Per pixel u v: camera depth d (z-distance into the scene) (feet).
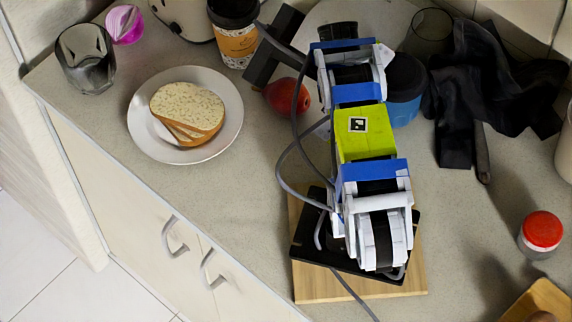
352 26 4.409
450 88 5.286
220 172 5.306
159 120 5.468
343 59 4.269
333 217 4.671
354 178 3.875
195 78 5.562
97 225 7.676
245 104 5.518
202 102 5.348
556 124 5.365
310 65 4.333
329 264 4.933
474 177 5.234
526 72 5.392
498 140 5.342
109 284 8.198
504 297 4.890
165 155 5.311
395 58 5.146
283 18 4.601
